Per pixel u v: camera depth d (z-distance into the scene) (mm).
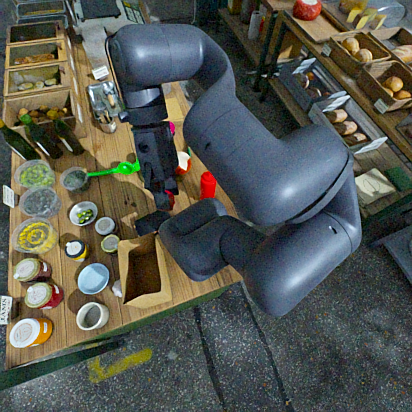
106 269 739
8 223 1685
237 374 1352
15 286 722
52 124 905
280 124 2327
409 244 1608
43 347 654
